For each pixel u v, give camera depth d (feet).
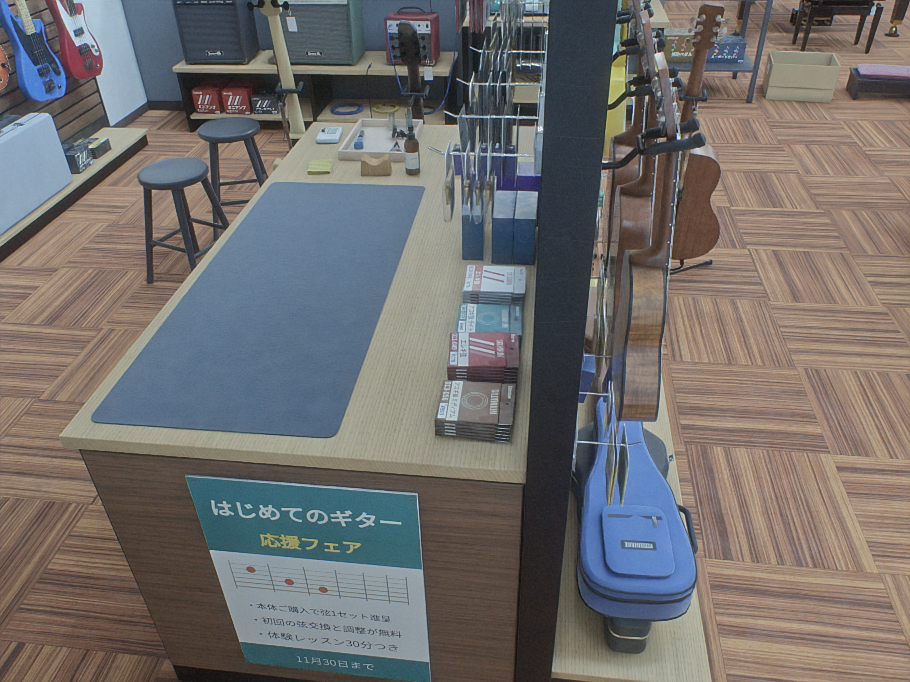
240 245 6.116
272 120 16.488
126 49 16.242
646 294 3.645
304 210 6.630
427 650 5.059
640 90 3.996
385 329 5.089
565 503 4.013
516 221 5.563
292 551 4.614
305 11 14.450
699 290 10.309
